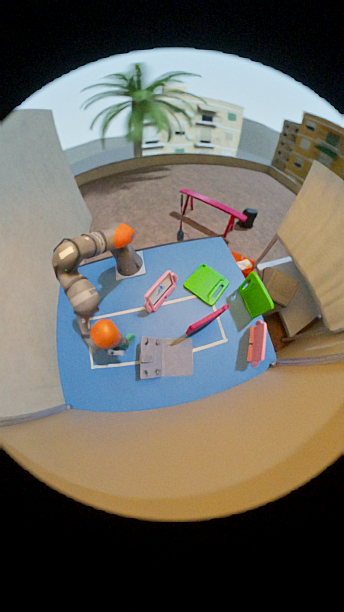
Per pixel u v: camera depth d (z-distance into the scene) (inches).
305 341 46.03
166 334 36.19
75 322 36.83
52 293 47.73
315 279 35.12
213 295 41.40
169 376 30.98
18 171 17.76
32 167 25.04
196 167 177.29
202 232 96.61
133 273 43.75
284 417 8.88
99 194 135.37
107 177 167.60
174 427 16.34
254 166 198.12
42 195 38.83
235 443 8.38
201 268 44.58
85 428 14.21
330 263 27.30
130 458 7.69
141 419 20.88
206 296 40.08
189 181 143.27
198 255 48.40
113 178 161.40
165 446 10.79
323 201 22.27
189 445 10.41
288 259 75.65
